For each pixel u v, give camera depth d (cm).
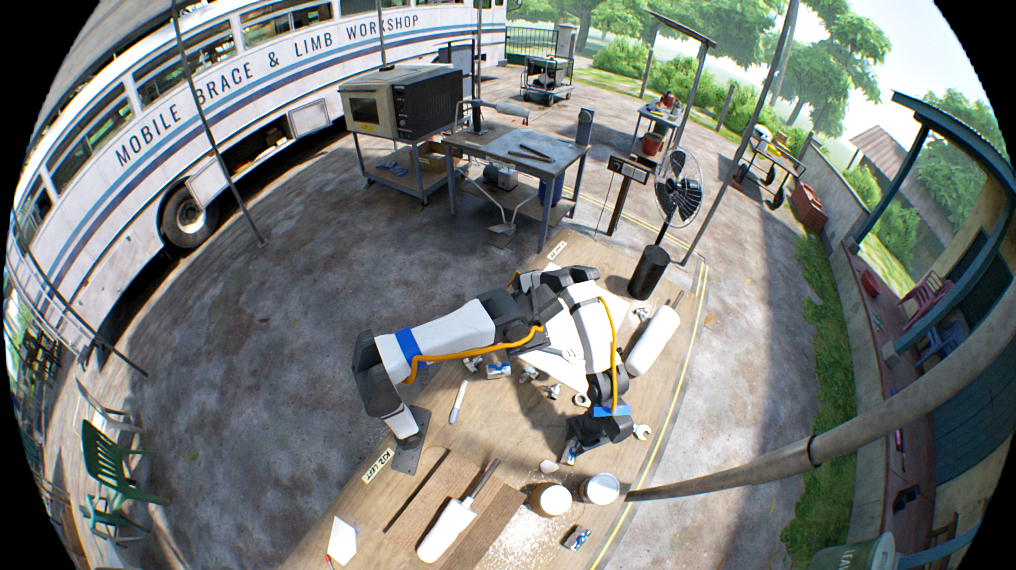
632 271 117.9
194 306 181.2
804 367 180.1
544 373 90.9
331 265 217.8
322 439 139.9
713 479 44.1
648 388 88.7
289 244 232.0
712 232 274.2
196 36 129.2
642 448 77.2
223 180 222.2
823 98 732.4
